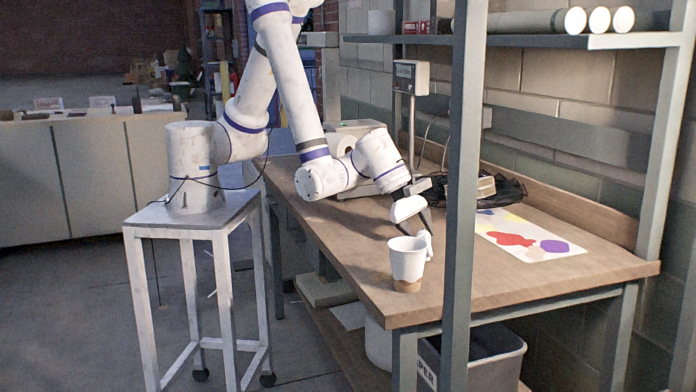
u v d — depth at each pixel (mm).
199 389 2263
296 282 2746
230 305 1755
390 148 1482
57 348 2583
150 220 1720
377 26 2412
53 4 19685
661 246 1407
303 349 2534
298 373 2357
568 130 1626
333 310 2472
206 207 1791
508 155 1984
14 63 19770
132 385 2298
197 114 10133
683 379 1308
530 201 1809
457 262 981
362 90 3319
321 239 1553
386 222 1681
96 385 2303
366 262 1391
